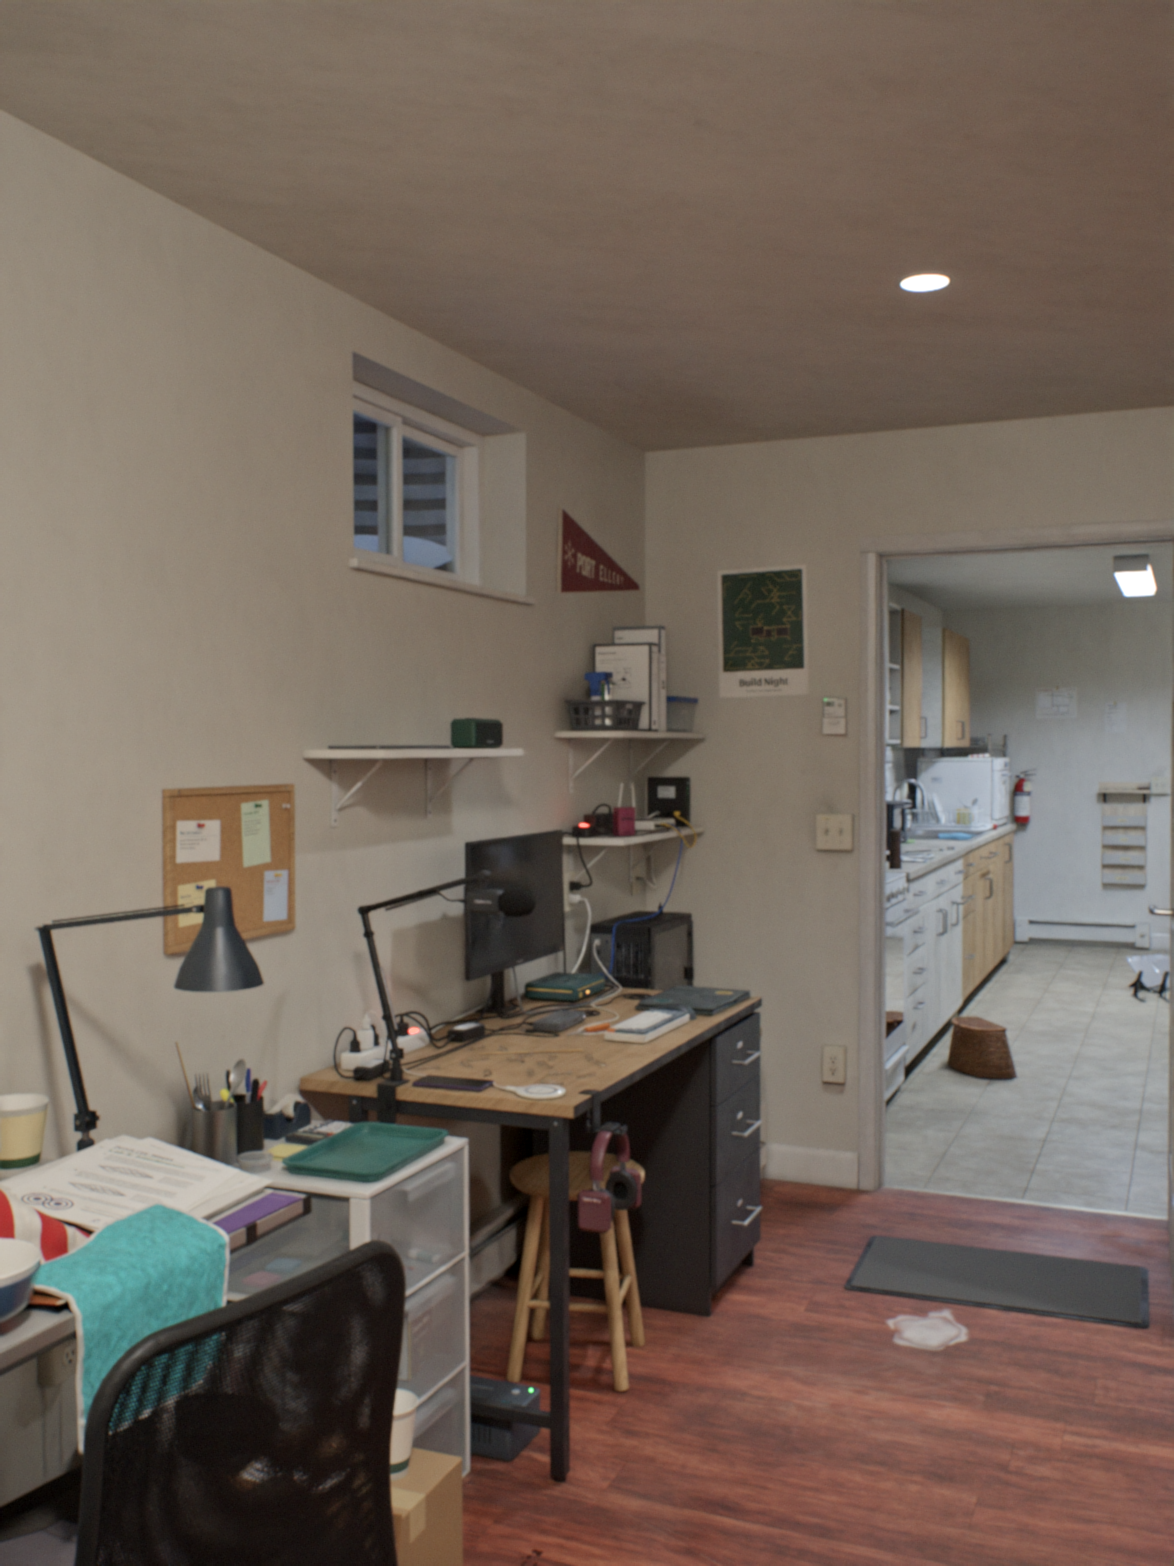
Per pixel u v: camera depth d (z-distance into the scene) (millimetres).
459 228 2789
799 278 3092
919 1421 3064
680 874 4897
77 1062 2222
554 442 4220
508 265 3004
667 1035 3444
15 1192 1911
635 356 3706
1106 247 2905
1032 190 2606
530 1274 3269
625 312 3331
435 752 3160
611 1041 3375
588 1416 3091
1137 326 3453
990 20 1995
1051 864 10405
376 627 3314
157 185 2572
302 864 3046
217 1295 1883
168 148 2414
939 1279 3861
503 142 2393
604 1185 3228
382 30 2019
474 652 3764
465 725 3423
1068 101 2247
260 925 2891
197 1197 1982
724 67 2131
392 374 3411
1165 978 8147
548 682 4194
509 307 3291
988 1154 5067
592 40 2049
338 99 2233
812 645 4701
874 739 4620
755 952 4802
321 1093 3119
